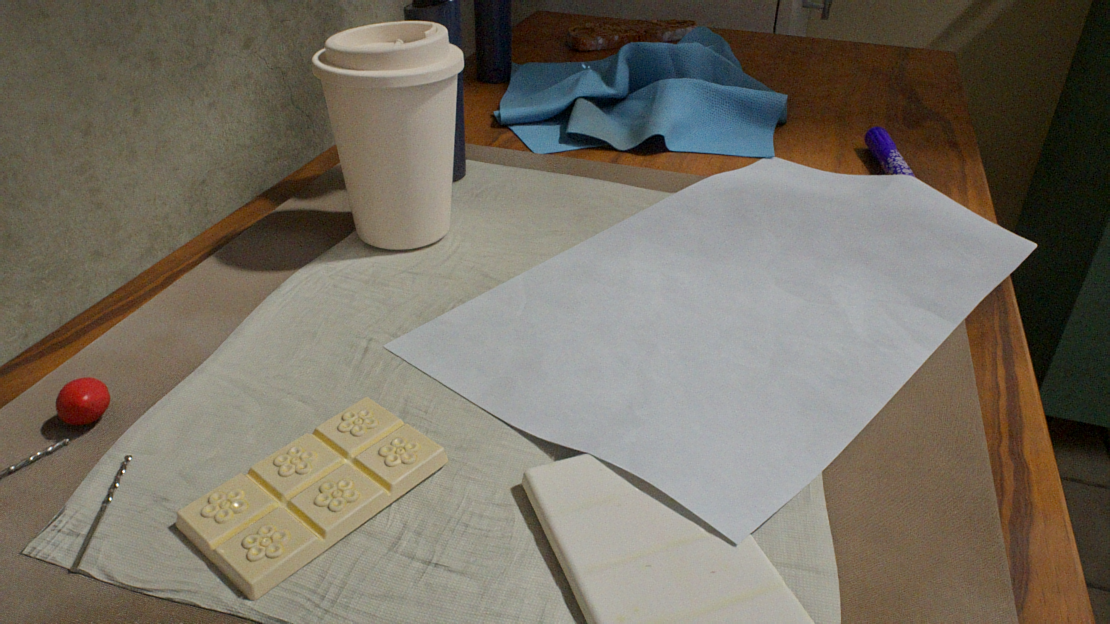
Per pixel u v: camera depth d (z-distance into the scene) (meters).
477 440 0.408
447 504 0.372
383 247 0.562
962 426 0.423
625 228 0.599
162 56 0.548
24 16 0.450
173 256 0.574
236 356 0.461
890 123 0.820
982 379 0.472
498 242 0.579
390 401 0.431
